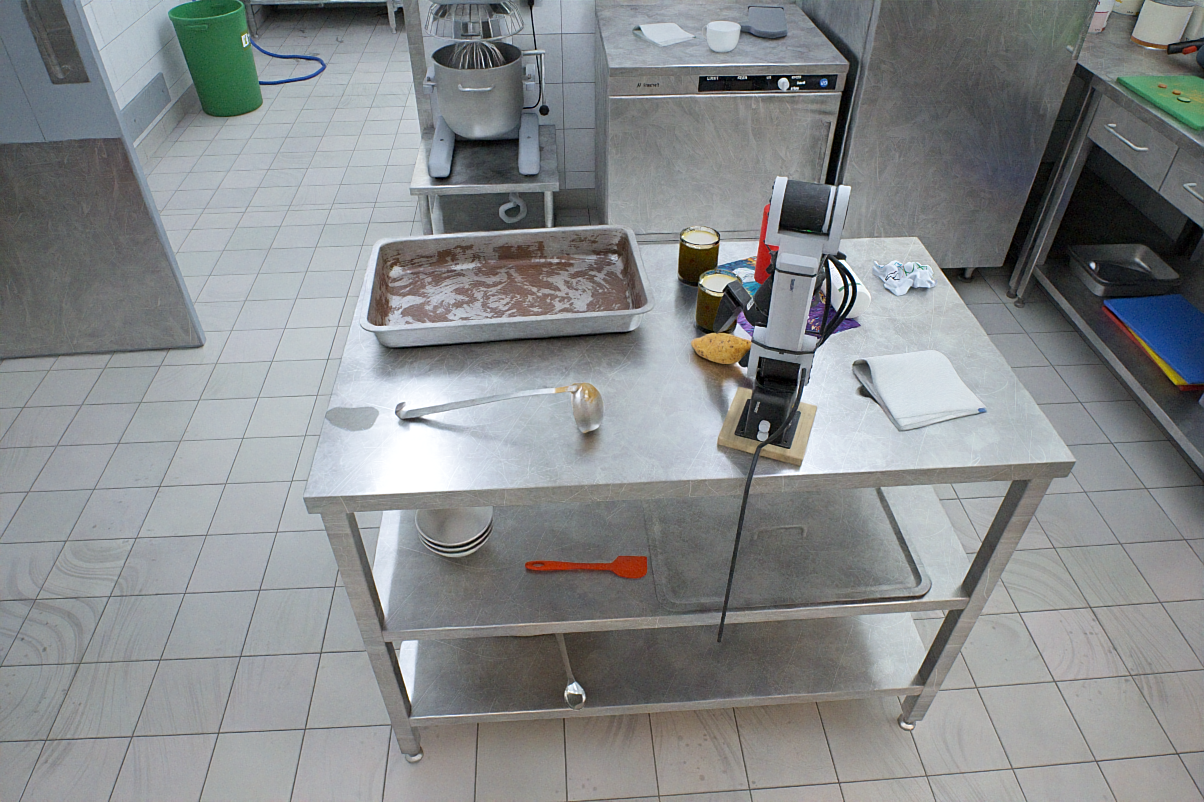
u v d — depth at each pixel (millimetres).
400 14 6135
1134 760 1797
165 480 2453
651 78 2661
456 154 3231
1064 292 2887
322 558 2232
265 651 2011
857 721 1875
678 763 1802
